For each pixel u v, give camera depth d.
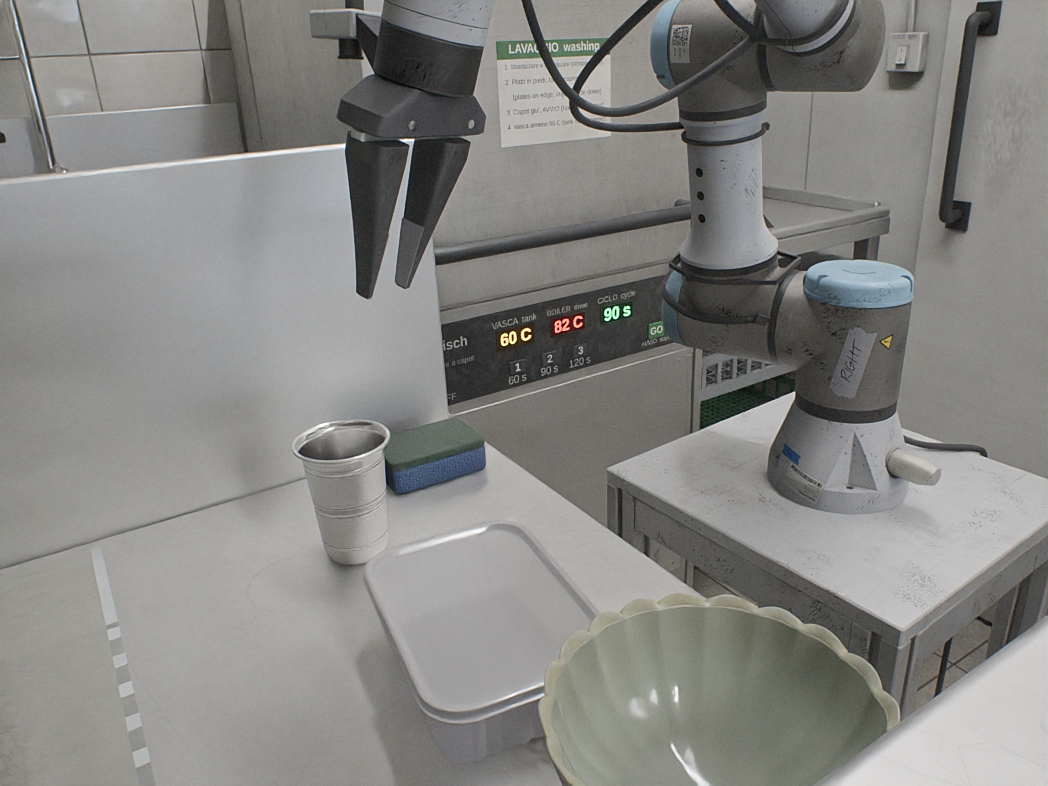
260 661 0.541
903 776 0.116
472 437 0.772
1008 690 0.130
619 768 0.398
